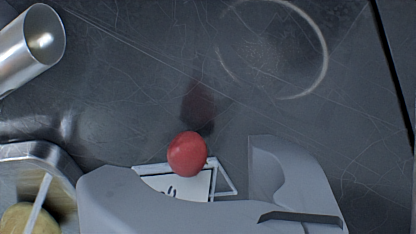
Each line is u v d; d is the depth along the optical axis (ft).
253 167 0.890
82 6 1.014
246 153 1.159
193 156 1.097
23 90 1.231
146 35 1.018
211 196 1.282
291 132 1.082
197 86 1.069
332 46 0.922
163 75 1.074
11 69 0.876
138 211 0.694
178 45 1.013
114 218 0.684
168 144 1.210
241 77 1.023
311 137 1.076
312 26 0.907
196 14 0.955
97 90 1.158
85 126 1.252
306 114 1.040
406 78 0.923
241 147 1.151
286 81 1.000
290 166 0.785
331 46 0.923
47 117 1.272
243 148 1.151
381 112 0.987
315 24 0.903
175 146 1.084
